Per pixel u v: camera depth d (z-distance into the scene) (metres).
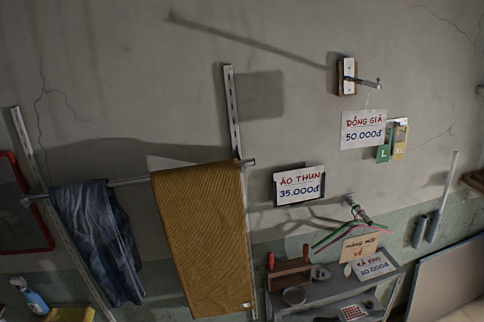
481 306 1.607
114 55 0.799
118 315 1.264
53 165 0.900
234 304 1.119
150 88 0.864
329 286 1.196
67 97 0.819
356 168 1.131
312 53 0.906
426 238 1.446
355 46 0.917
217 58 0.863
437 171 1.240
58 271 1.093
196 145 0.971
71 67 0.784
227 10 0.805
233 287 1.072
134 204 1.022
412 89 1.026
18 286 1.028
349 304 1.470
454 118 1.129
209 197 0.881
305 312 1.471
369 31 0.901
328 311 1.451
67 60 0.772
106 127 0.887
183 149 0.969
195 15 0.795
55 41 0.738
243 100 0.935
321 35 0.884
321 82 0.954
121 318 1.277
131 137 0.918
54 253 1.050
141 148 0.940
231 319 1.403
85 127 0.872
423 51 0.964
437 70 1.010
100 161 0.930
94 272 0.904
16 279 0.993
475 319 1.528
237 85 0.911
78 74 0.798
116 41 0.782
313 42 0.890
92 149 0.907
